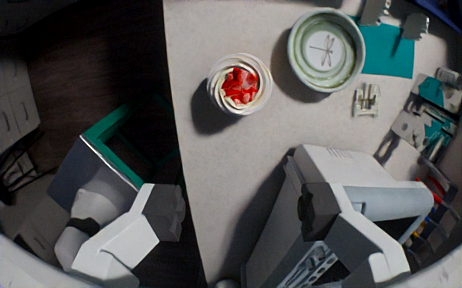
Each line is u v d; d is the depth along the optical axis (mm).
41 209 1134
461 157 182
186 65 218
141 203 66
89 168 506
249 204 318
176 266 2108
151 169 1177
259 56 210
